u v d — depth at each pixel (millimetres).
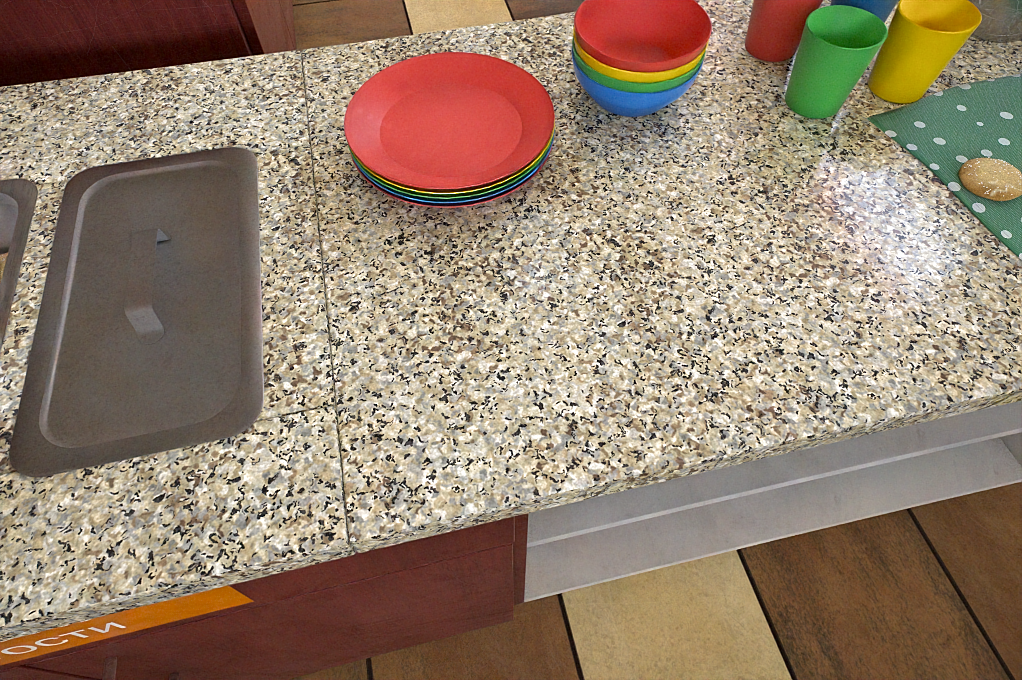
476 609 798
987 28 720
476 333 520
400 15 1922
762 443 465
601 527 740
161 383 498
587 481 450
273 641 685
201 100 687
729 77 702
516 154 592
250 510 441
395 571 584
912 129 649
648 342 513
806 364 501
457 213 594
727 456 463
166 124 665
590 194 606
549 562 947
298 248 571
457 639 981
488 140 611
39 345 513
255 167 625
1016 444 1026
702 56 624
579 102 681
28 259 566
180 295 545
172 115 673
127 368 506
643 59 663
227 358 510
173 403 489
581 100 683
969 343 511
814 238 573
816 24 636
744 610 1001
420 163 594
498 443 466
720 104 677
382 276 553
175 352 514
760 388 490
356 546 437
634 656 967
